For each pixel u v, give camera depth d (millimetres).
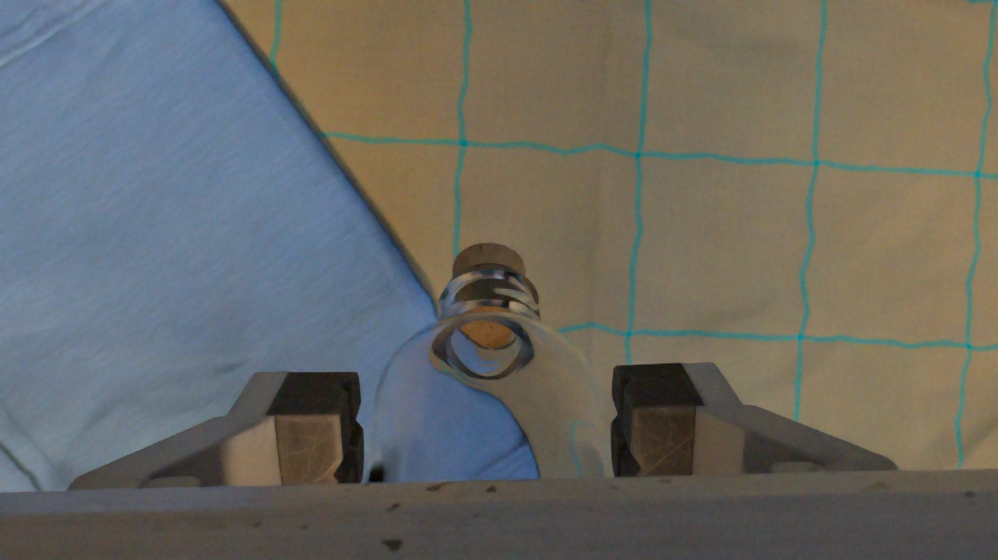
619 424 126
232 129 251
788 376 277
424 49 259
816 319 277
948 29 275
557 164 266
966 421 284
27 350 250
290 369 257
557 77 264
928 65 275
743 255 273
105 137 248
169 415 253
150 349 251
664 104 268
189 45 249
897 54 274
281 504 72
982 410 285
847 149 274
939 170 278
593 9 264
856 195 276
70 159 247
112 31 246
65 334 250
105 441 253
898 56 274
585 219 267
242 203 253
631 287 270
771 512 69
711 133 270
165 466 94
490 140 263
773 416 105
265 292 255
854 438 281
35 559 65
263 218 254
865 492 72
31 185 247
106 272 249
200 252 253
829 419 280
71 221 248
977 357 283
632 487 74
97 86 247
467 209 264
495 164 264
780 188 273
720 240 272
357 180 260
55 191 247
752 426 102
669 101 268
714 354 274
